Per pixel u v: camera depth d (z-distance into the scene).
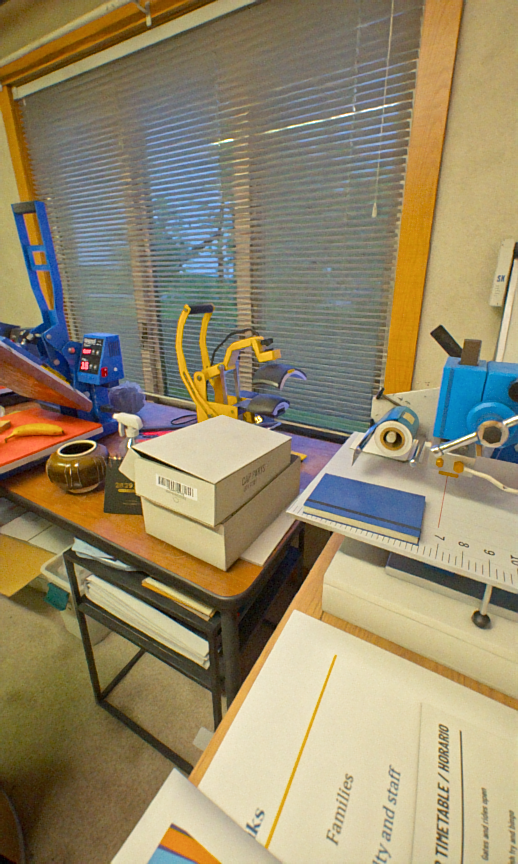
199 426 0.885
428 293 1.081
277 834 0.283
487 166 0.933
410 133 1.049
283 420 1.487
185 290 1.557
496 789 0.307
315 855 0.272
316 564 0.551
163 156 1.408
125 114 1.448
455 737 0.342
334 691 0.380
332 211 1.175
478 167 0.942
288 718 0.356
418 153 0.980
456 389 0.428
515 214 0.932
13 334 1.669
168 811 0.294
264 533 0.820
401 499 0.465
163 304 1.638
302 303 1.298
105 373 1.209
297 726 0.350
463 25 0.882
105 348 1.201
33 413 1.313
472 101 0.912
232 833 0.282
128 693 1.222
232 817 0.291
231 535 0.706
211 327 1.544
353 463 0.534
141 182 1.510
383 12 0.963
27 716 1.160
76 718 1.154
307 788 0.308
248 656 1.343
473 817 0.291
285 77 1.131
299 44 1.085
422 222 1.021
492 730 0.349
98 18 1.335
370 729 0.348
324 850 0.275
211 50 1.197
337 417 1.363
